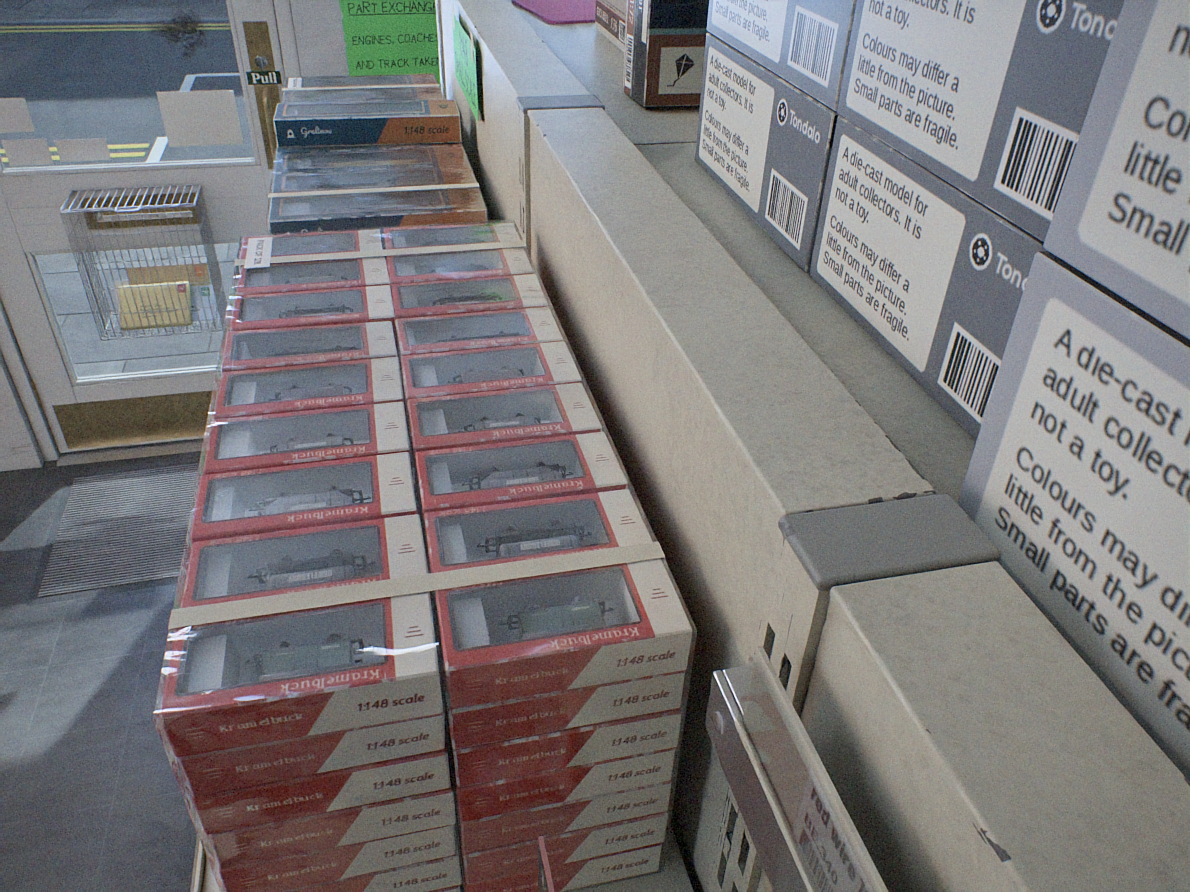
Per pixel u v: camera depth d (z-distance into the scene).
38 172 2.543
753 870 0.358
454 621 0.349
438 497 0.410
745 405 0.345
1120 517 0.262
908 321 0.429
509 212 0.814
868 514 0.293
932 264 0.406
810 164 0.505
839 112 0.467
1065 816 0.208
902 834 0.246
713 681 0.323
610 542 0.389
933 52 0.387
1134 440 0.254
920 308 0.418
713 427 0.355
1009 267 0.356
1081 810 0.209
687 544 0.406
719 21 0.606
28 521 2.774
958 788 0.214
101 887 1.866
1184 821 0.208
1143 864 0.199
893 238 0.434
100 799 2.027
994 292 0.367
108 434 3.038
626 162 0.571
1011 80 0.343
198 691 0.319
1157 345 0.242
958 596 0.265
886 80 0.423
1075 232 0.267
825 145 0.486
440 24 1.215
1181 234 0.232
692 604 0.409
